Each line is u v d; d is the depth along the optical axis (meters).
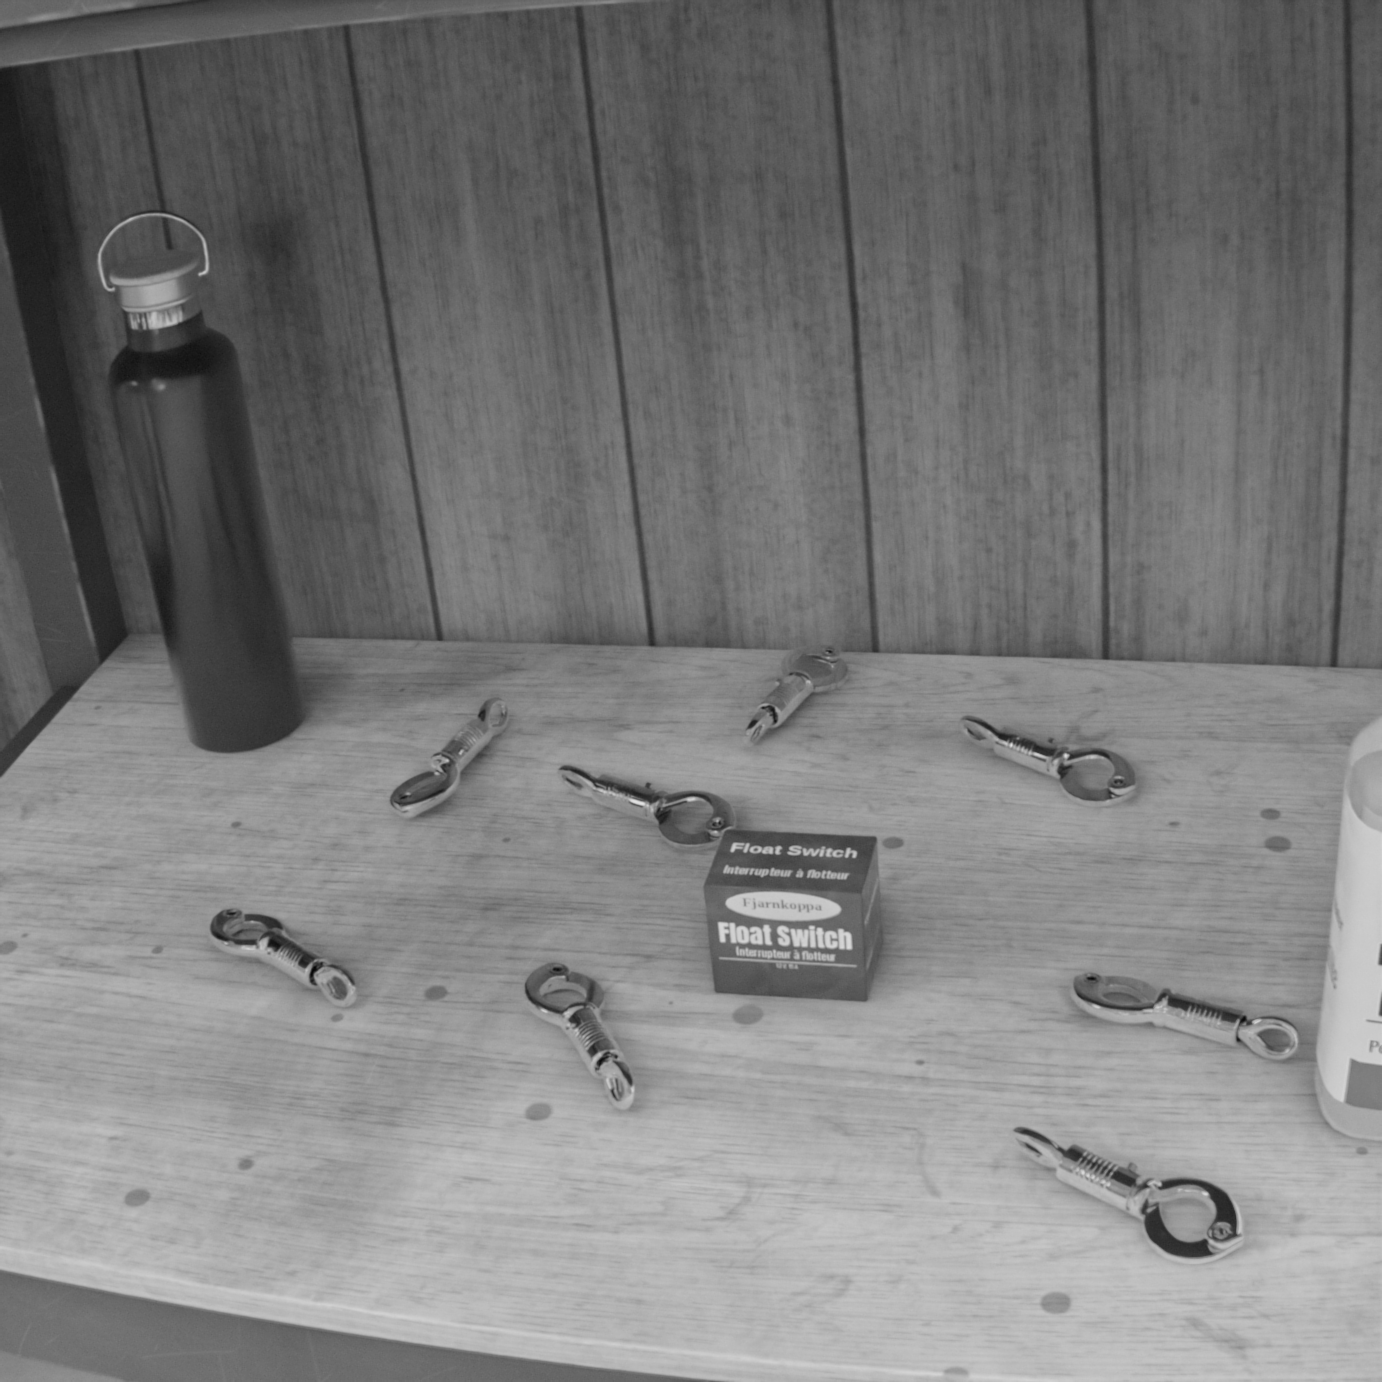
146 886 1.044
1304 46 1.000
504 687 1.194
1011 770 1.062
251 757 1.151
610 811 1.067
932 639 1.234
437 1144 0.850
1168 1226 0.762
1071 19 1.025
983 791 1.048
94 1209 0.827
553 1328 0.751
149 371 1.047
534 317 1.189
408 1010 0.934
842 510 1.205
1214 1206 0.752
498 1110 0.867
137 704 1.221
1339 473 1.117
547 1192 0.819
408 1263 0.788
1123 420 1.134
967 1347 0.720
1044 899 0.960
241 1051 0.917
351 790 1.110
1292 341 1.085
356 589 1.313
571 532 1.256
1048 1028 0.877
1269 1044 0.840
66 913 1.028
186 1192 0.834
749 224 1.129
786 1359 0.726
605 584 1.268
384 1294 0.773
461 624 1.308
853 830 1.029
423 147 1.149
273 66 1.143
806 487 1.203
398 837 1.064
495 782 1.103
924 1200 0.792
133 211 1.212
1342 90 1.006
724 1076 0.873
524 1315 0.758
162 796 1.123
